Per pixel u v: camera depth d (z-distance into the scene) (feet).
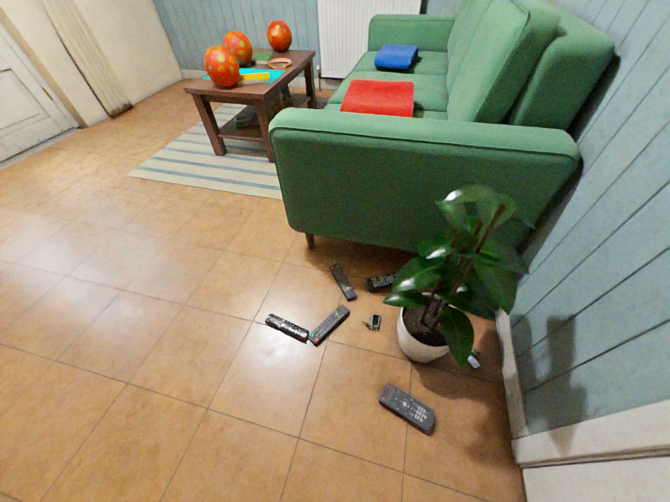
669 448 1.291
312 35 7.803
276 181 5.313
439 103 4.171
